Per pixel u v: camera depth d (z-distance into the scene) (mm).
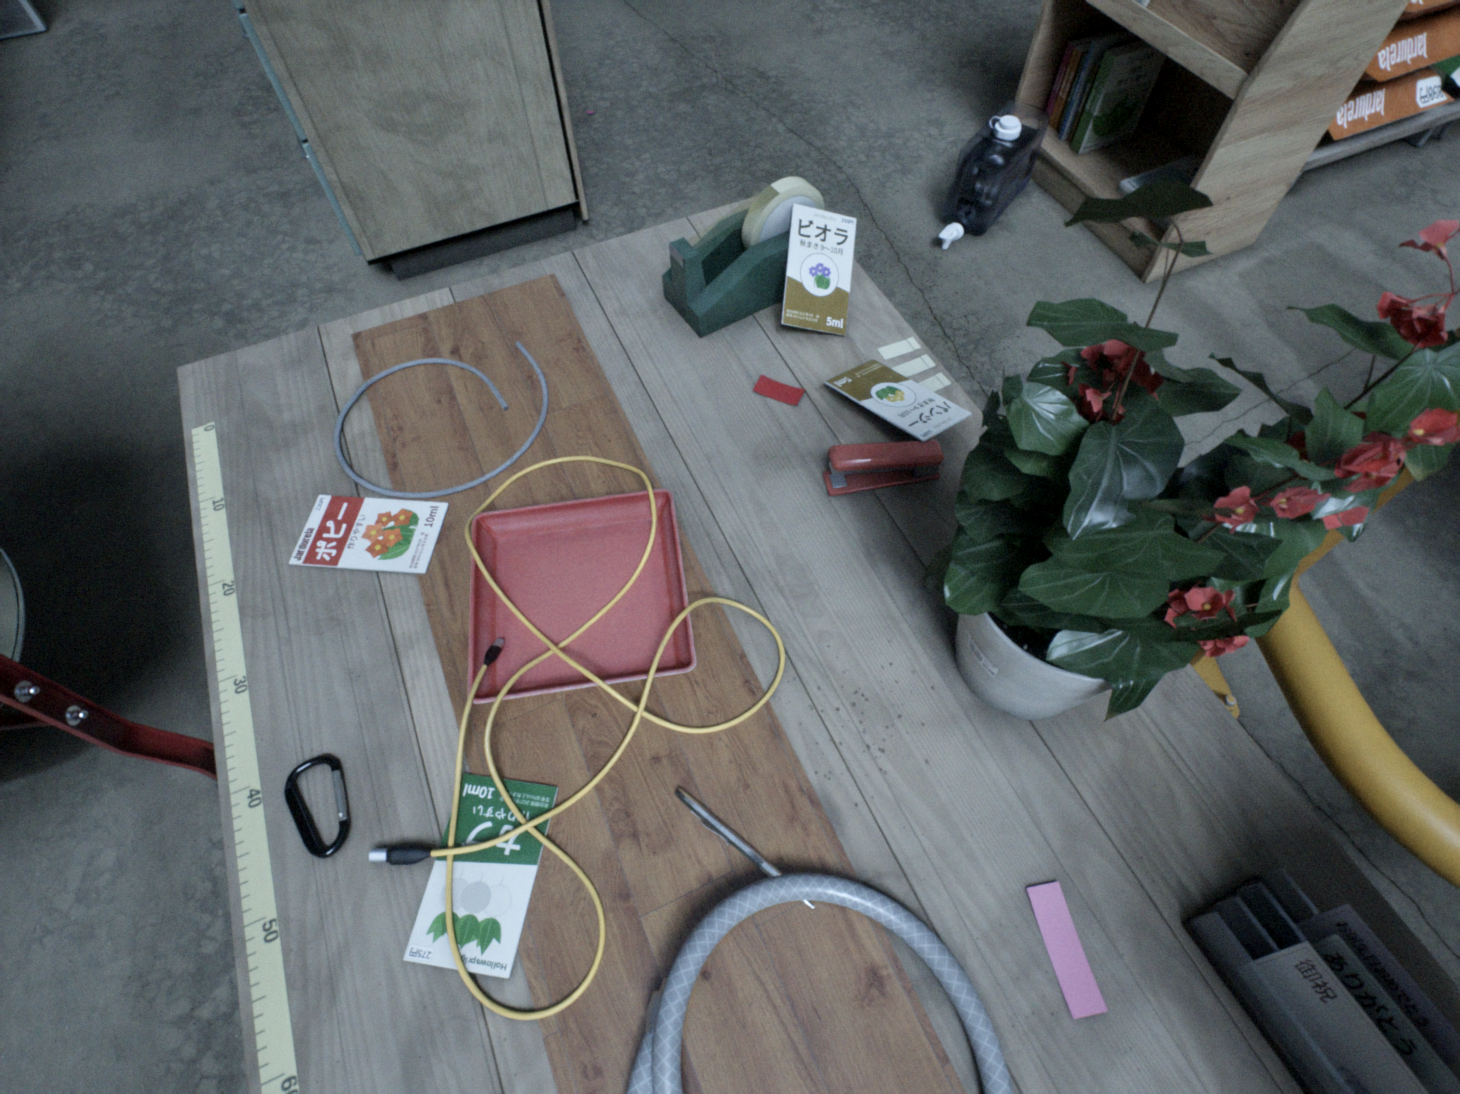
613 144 2391
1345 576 1555
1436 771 1349
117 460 1757
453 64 1707
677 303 878
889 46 2680
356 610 692
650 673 617
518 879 567
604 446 786
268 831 592
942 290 2018
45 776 1378
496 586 675
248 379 844
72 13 2891
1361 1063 472
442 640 674
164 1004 1189
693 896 563
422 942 547
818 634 673
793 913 556
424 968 542
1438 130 2330
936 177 2278
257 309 2017
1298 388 1822
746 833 585
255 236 2177
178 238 2177
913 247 2111
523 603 682
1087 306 378
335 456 785
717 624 678
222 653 671
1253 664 1458
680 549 683
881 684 648
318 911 562
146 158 2386
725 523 736
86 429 1807
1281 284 2013
